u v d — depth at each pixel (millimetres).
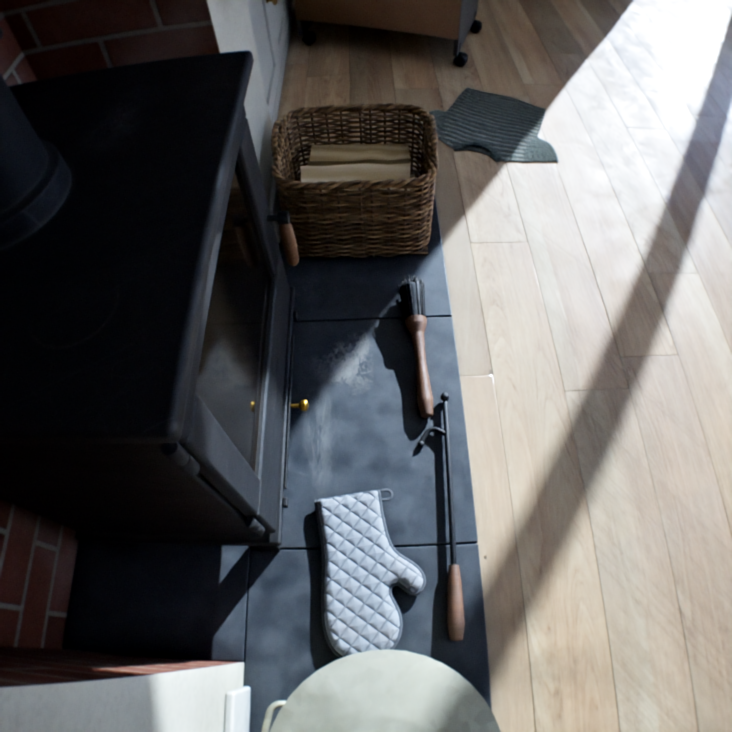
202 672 619
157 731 469
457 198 1353
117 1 700
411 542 908
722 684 752
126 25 737
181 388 382
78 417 367
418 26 1582
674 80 1670
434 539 909
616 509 928
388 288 1193
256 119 1078
